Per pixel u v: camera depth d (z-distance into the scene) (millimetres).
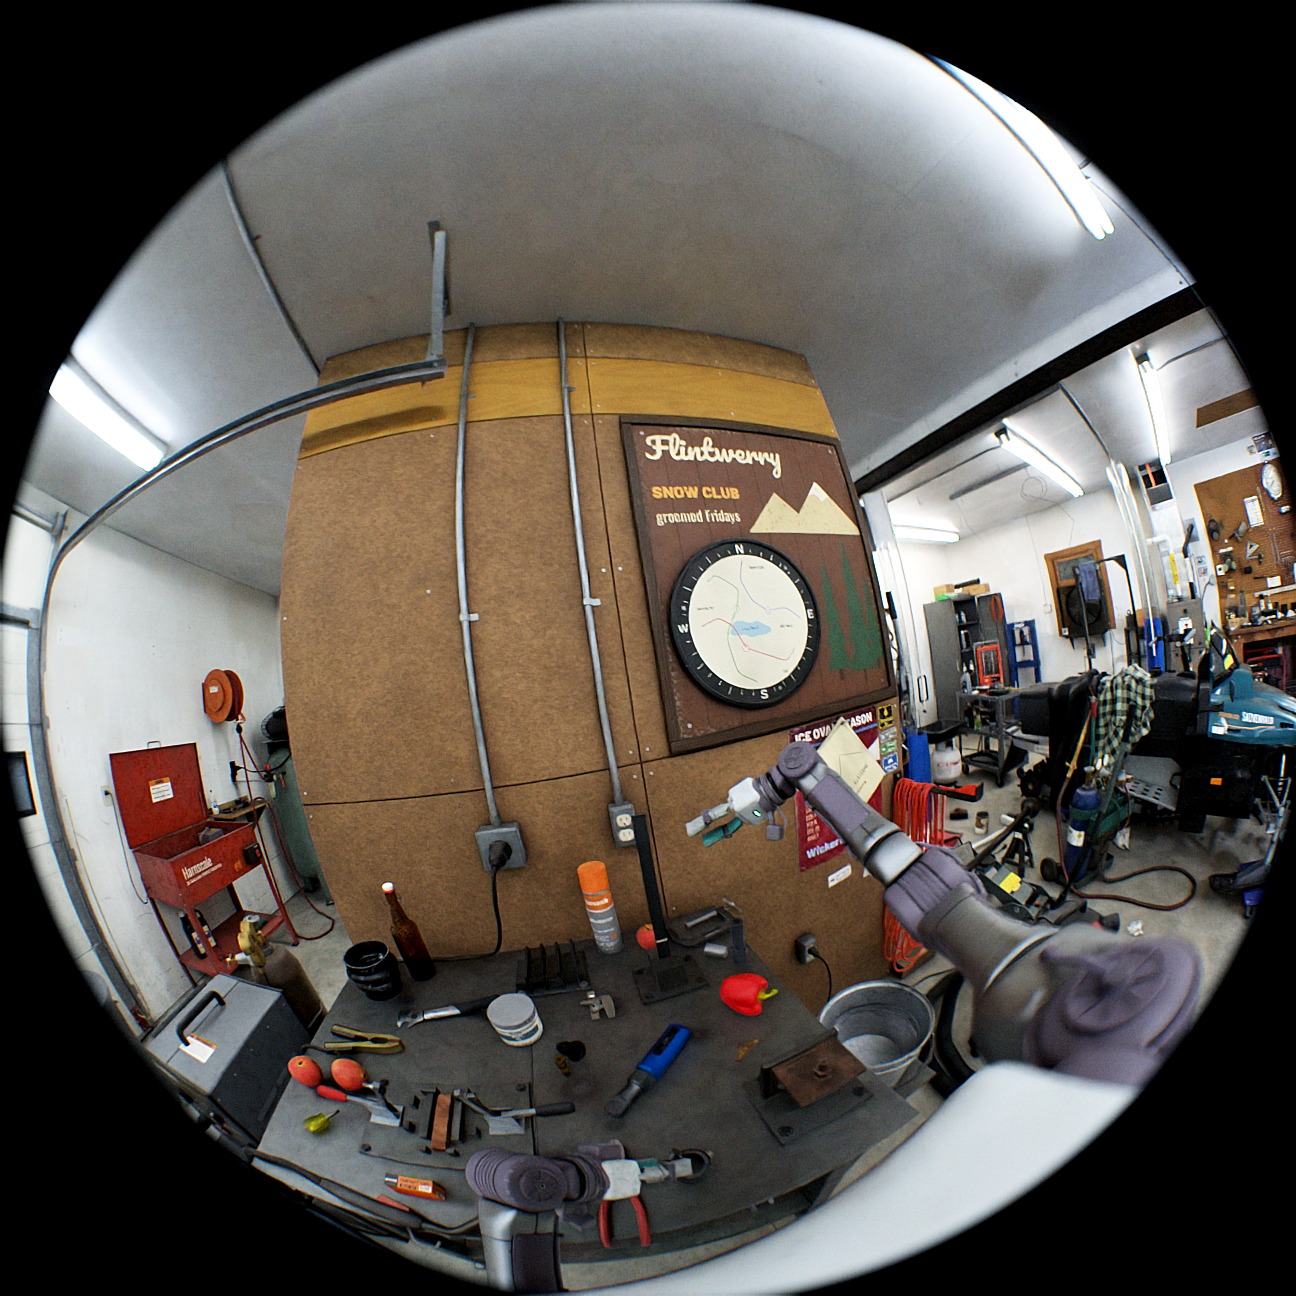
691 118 280
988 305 727
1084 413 1149
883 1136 159
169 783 991
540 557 910
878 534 2352
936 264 633
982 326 854
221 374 514
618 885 886
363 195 278
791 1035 420
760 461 1099
